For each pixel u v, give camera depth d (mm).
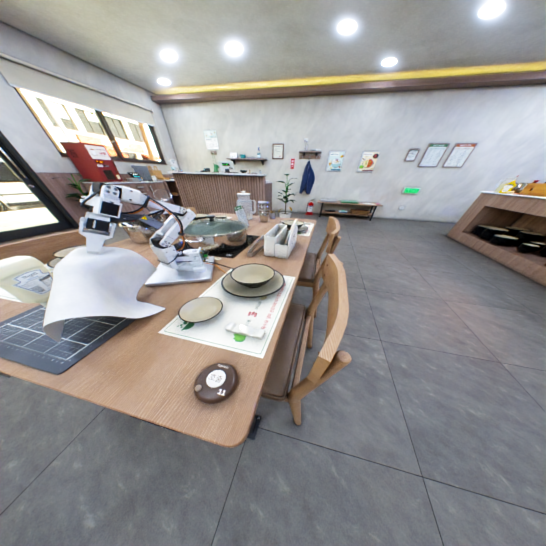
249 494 534
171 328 342
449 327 1161
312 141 3540
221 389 236
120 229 2903
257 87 3160
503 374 887
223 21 1811
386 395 787
